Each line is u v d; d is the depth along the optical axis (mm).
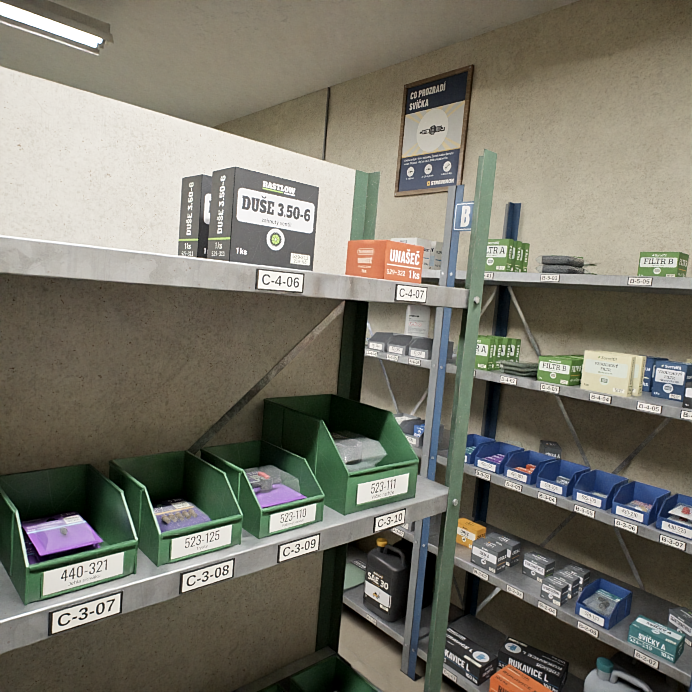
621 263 2051
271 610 1090
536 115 2307
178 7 2503
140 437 869
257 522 700
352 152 3149
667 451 1935
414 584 2253
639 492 1782
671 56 1931
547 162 2270
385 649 2440
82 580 555
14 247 468
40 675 814
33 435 768
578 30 2176
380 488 836
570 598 1870
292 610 1126
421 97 2758
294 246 676
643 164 1996
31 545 601
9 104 703
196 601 974
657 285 1584
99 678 874
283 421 910
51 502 677
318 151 3377
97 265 513
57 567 537
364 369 3070
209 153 887
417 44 2662
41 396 768
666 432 1937
